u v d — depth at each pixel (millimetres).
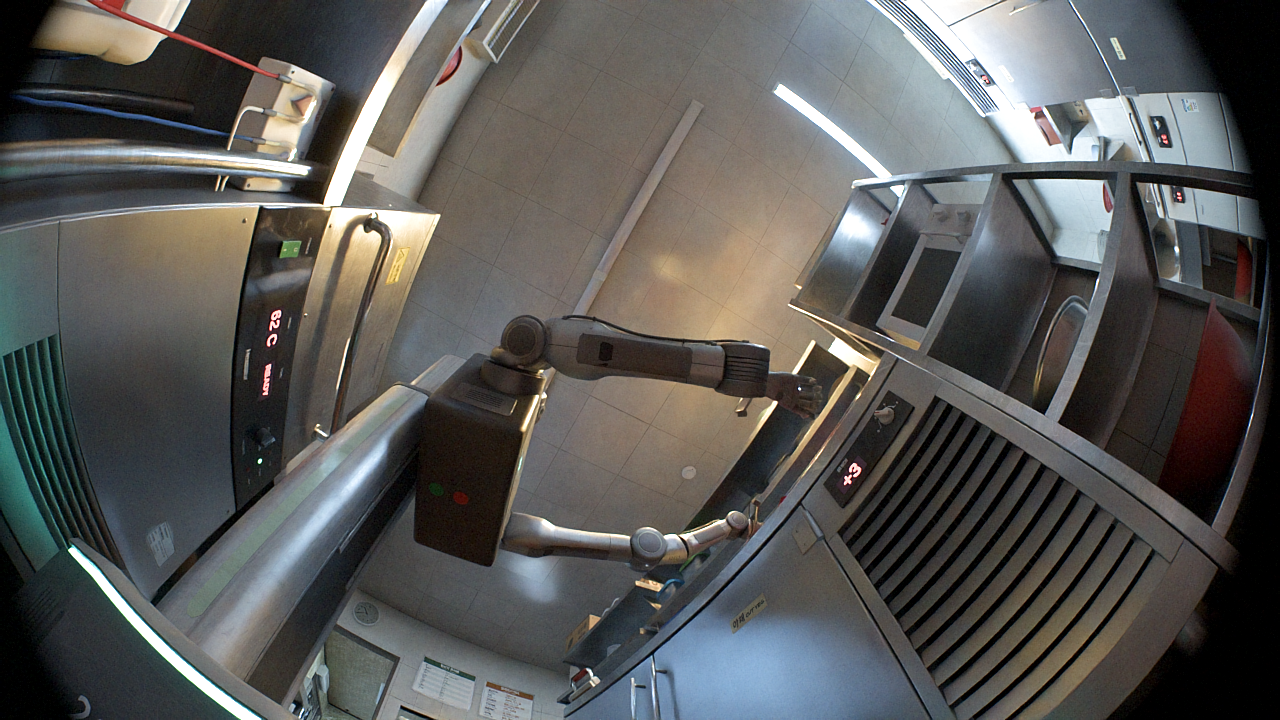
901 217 1076
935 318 768
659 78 2013
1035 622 192
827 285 1480
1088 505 198
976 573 311
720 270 2342
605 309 2394
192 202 268
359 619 2805
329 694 4197
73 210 99
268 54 455
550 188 2189
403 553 2940
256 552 276
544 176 2168
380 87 502
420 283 2316
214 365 406
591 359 741
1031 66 819
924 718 236
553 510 2791
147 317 245
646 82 2020
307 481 410
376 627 2864
